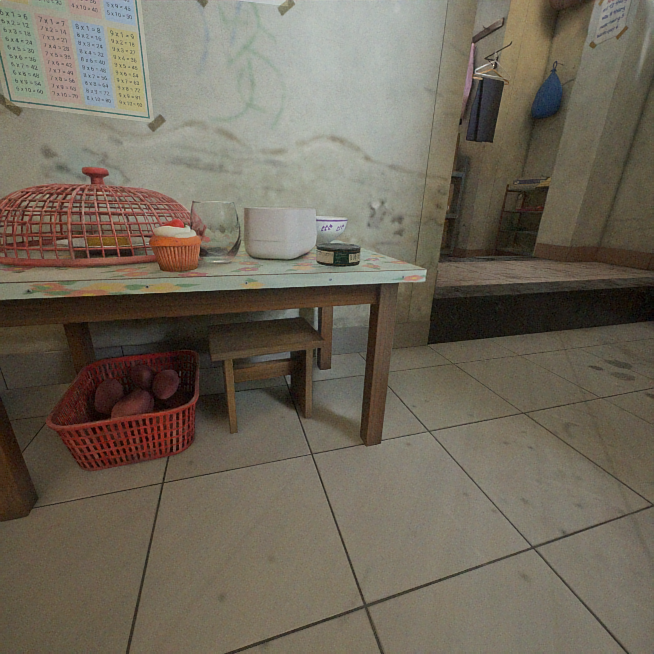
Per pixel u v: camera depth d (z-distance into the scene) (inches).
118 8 28.64
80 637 16.14
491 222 140.01
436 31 36.77
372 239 43.09
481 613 17.64
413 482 25.89
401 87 37.71
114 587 18.26
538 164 129.17
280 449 28.90
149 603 17.59
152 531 21.47
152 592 18.08
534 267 78.97
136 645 15.92
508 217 141.69
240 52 32.24
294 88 34.63
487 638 16.62
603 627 17.28
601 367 46.37
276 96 34.40
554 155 122.75
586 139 81.48
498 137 127.52
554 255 91.38
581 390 40.19
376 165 39.93
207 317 40.24
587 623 17.36
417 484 25.71
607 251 88.69
